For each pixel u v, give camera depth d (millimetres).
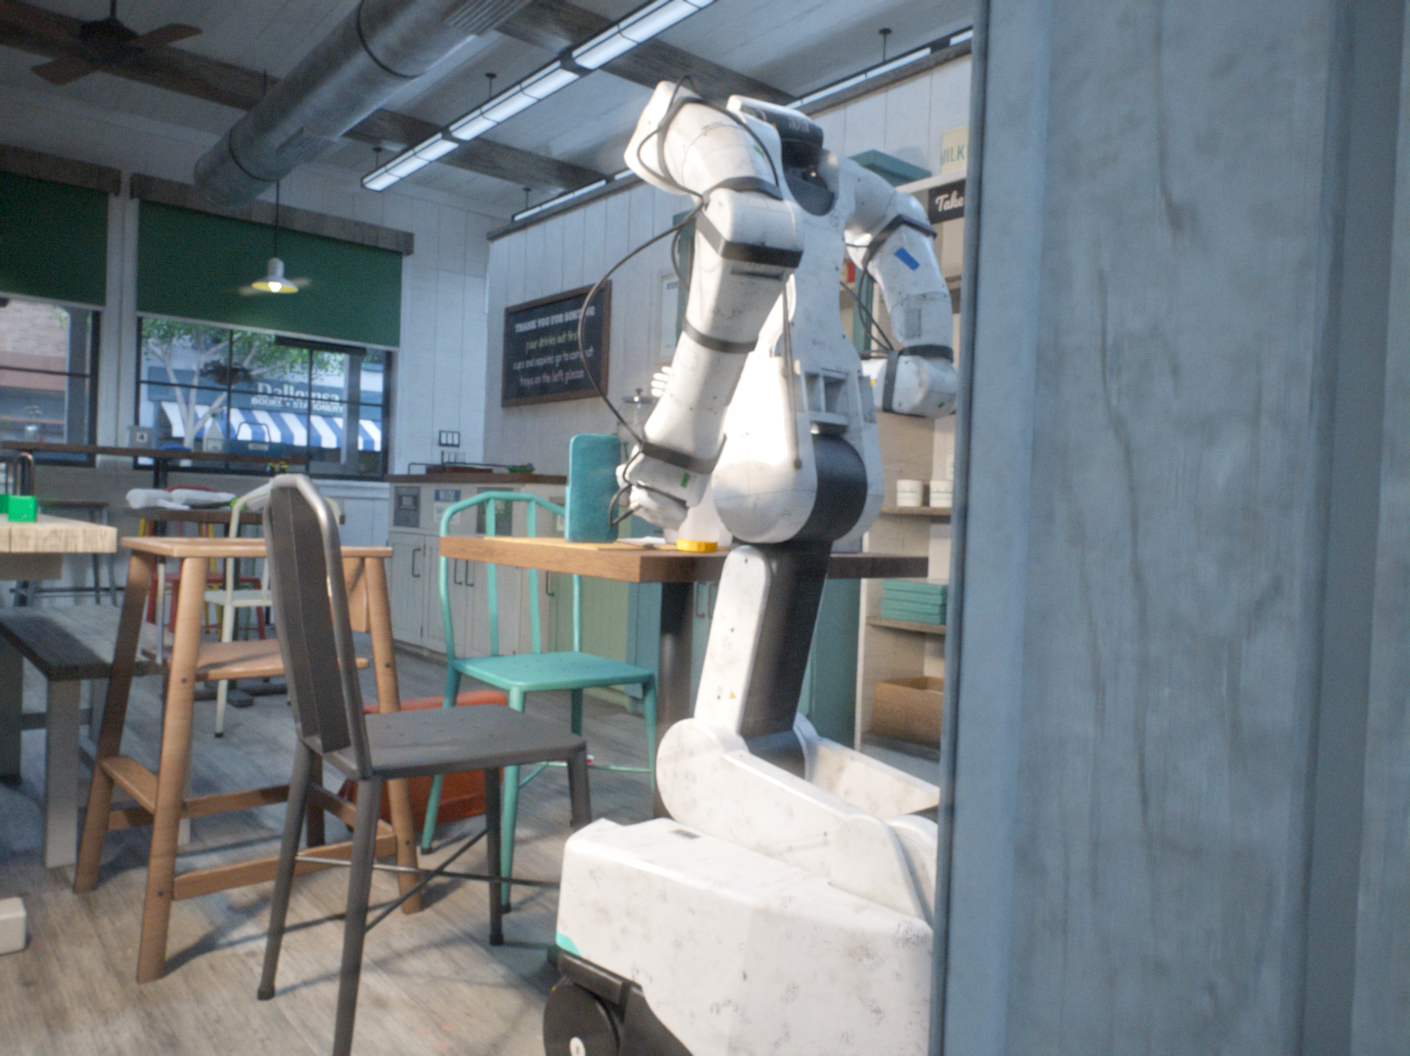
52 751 2146
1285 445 143
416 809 2476
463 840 2437
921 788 1337
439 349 7137
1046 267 173
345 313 6664
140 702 3878
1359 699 141
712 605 3632
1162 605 156
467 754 1443
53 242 5618
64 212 5647
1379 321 140
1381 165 141
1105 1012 162
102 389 5822
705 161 1090
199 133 6087
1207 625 151
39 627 2575
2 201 5465
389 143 5703
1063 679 169
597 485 1741
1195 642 152
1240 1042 146
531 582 2484
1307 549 142
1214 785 150
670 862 1248
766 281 1070
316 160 6531
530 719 1696
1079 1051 165
